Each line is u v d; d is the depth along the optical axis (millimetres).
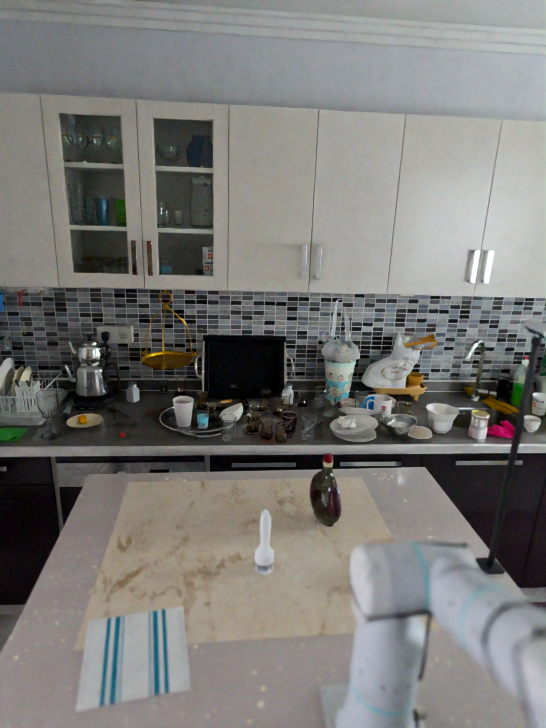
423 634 878
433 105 2243
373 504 1742
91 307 2407
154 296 2414
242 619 1239
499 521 1395
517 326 2617
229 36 2094
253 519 1634
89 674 1081
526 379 1266
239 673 1097
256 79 2153
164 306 2242
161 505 1692
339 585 1362
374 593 800
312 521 1635
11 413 2208
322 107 2209
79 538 1514
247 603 1289
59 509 2074
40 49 2054
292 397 2427
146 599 1290
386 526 1623
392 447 2045
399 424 2126
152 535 1538
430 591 806
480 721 1013
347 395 2492
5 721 979
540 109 2285
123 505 1684
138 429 2107
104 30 2051
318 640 1188
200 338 2499
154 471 2030
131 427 2123
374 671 866
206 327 2484
